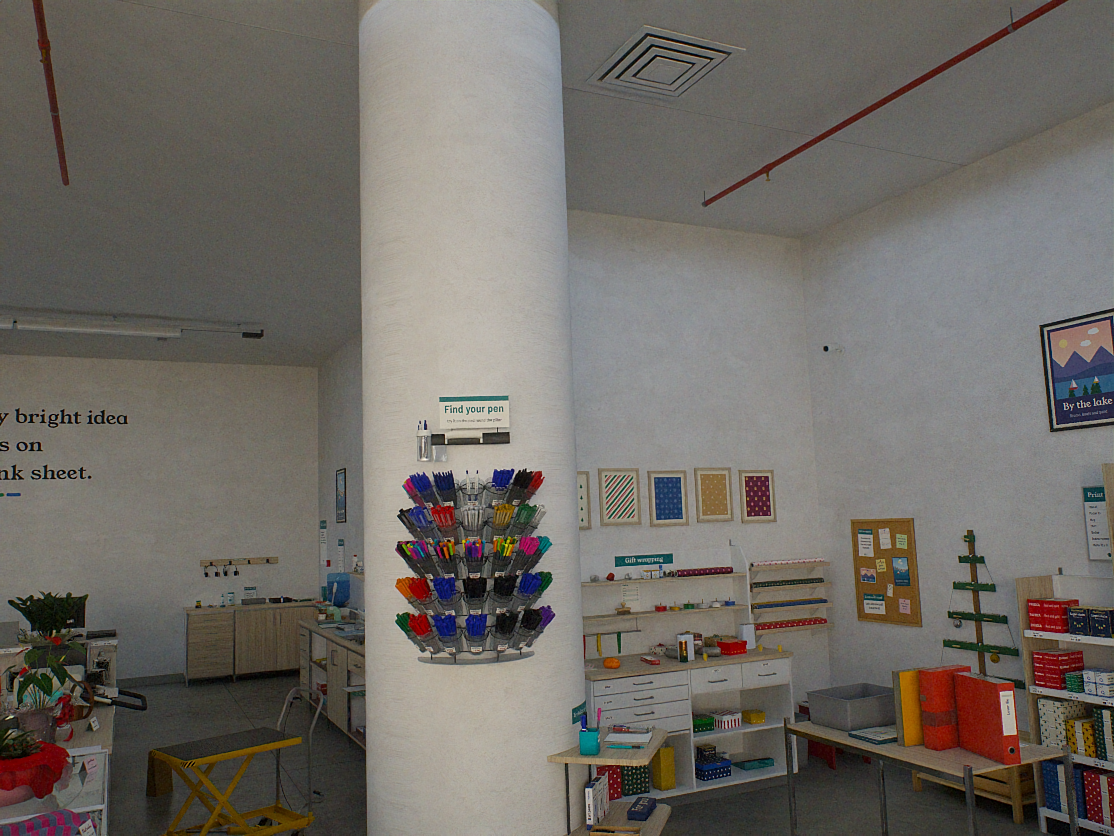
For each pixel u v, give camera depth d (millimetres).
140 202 6326
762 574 7117
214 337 10723
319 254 7659
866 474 6969
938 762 3672
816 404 7487
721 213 6988
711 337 7188
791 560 7119
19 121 5044
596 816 3475
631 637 6550
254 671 11550
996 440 5936
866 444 6975
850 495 7118
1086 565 5366
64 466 11388
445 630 3058
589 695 5699
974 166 6132
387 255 3593
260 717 9214
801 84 4939
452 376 3435
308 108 5013
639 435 6789
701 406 7064
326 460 12237
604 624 6469
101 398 11664
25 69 4492
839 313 7266
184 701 10261
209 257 7633
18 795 3150
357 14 4116
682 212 6934
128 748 8061
